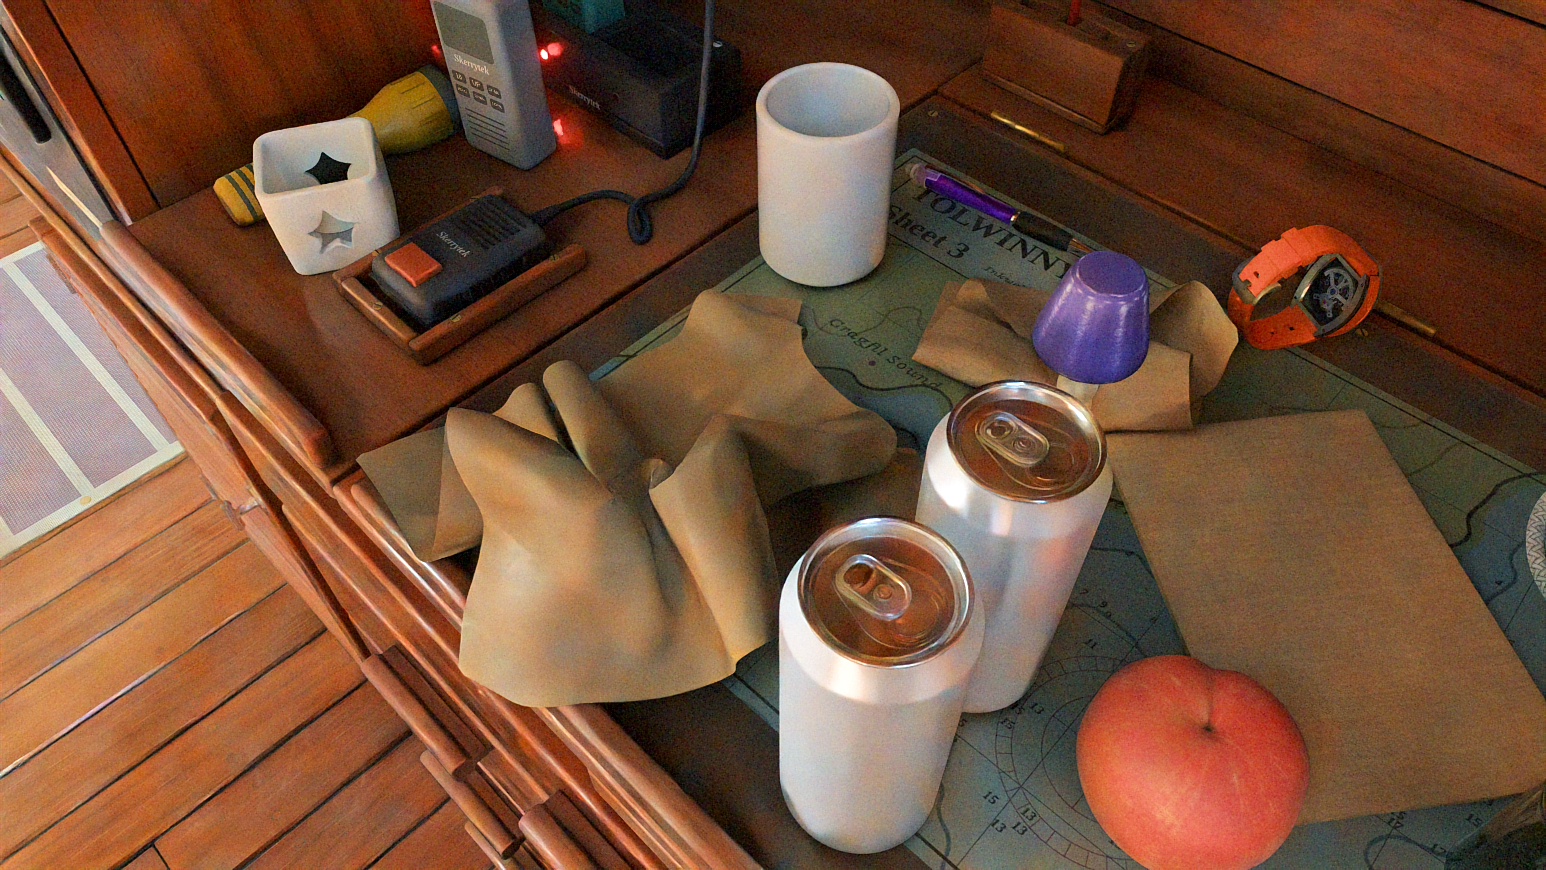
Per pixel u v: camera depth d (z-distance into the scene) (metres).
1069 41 0.724
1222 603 0.501
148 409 1.731
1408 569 0.513
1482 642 0.488
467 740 0.785
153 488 1.633
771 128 0.573
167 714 1.398
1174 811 0.381
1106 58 0.712
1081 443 0.372
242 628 1.479
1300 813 0.438
